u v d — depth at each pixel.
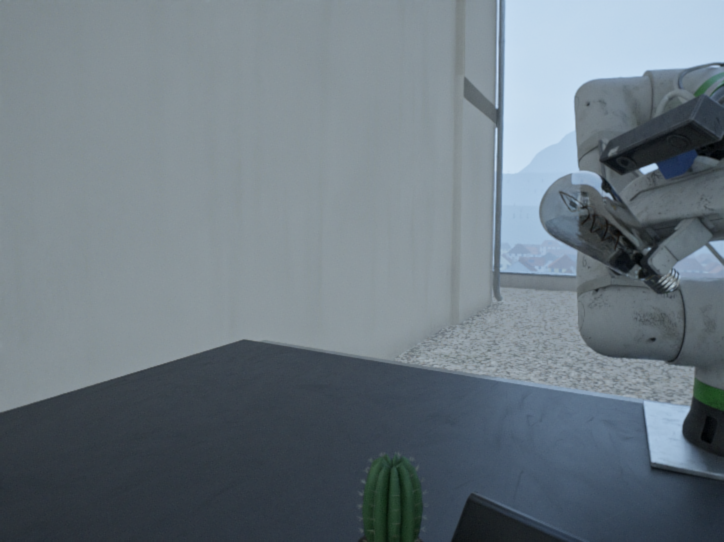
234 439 0.722
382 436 0.736
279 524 0.515
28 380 1.393
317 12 2.646
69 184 1.480
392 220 3.668
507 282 8.077
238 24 2.105
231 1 2.059
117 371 1.660
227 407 0.849
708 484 0.583
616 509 0.537
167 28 1.773
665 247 0.362
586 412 0.824
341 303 3.035
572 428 0.759
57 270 1.460
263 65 2.269
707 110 0.338
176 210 1.860
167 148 1.807
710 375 0.659
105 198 1.592
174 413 0.819
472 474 0.621
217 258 2.067
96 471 0.619
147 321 1.763
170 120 1.812
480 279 5.832
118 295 1.652
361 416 0.813
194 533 0.497
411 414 0.821
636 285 0.665
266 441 0.717
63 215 1.468
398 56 3.633
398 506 0.376
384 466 0.387
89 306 1.559
